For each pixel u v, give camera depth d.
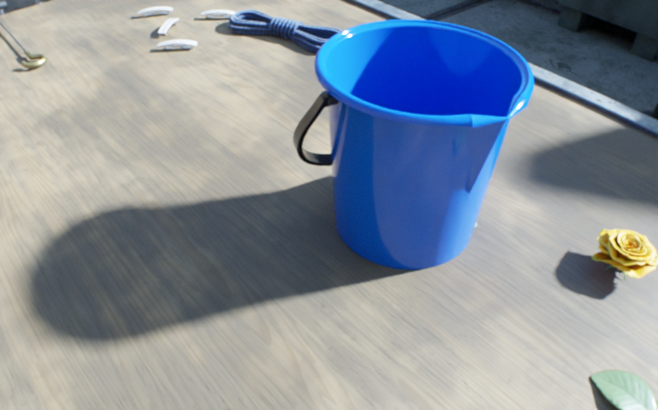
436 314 0.695
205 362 0.636
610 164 0.950
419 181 0.635
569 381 0.619
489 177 0.696
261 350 0.651
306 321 0.685
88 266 0.748
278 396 0.604
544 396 0.605
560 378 0.623
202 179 0.901
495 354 0.649
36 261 0.753
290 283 0.732
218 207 0.848
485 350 0.653
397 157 0.616
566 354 0.648
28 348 0.642
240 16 1.389
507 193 0.883
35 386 0.603
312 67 1.211
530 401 0.600
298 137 0.685
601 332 0.673
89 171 0.914
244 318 0.687
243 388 0.611
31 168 0.919
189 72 1.190
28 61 1.238
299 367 0.634
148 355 0.641
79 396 0.596
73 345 0.648
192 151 0.961
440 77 0.788
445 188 0.646
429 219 0.682
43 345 0.646
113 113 1.058
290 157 0.951
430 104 0.820
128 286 0.723
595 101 1.097
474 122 0.560
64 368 0.623
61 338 0.655
